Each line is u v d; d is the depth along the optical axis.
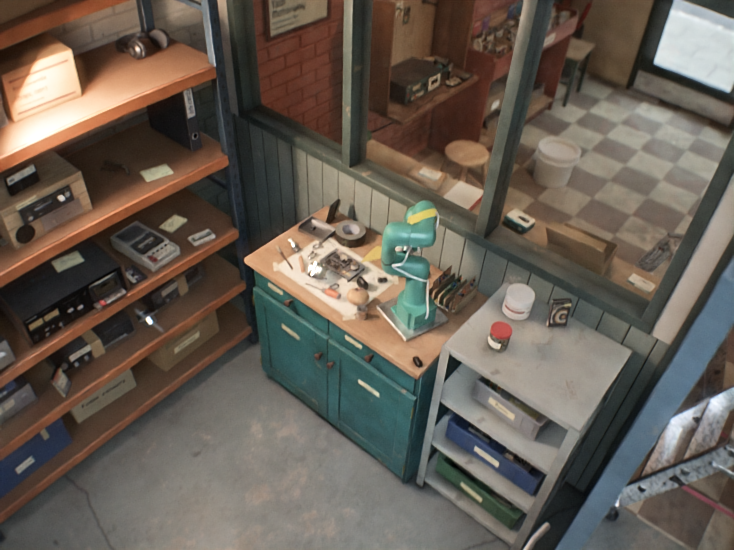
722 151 5.109
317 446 2.856
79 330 2.278
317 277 2.462
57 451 2.572
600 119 5.356
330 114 3.676
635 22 5.479
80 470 2.681
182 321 2.748
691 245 1.817
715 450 2.157
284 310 2.573
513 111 1.970
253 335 3.232
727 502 2.762
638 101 5.661
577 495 2.763
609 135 5.161
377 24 3.315
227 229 2.728
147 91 2.043
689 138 5.224
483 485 2.668
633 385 2.254
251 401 3.012
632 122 5.356
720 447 2.138
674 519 2.696
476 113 4.379
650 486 2.467
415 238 1.978
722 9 1.430
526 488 2.328
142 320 2.654
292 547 2.512
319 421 2.954
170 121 2.453
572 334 2.169
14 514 2.482
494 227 2.372
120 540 2.468
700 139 5.229
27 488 2.443
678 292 1.934
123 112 1.994
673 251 2.893
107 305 2.353
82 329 2.287
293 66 3.243
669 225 4.294
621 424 2.396
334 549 2.518
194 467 2.740
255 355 3.220
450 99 4.461
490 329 2.060
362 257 2.583
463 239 2.420
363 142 2.621
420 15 3.898
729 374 3.335
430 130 4.732
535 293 2.326
